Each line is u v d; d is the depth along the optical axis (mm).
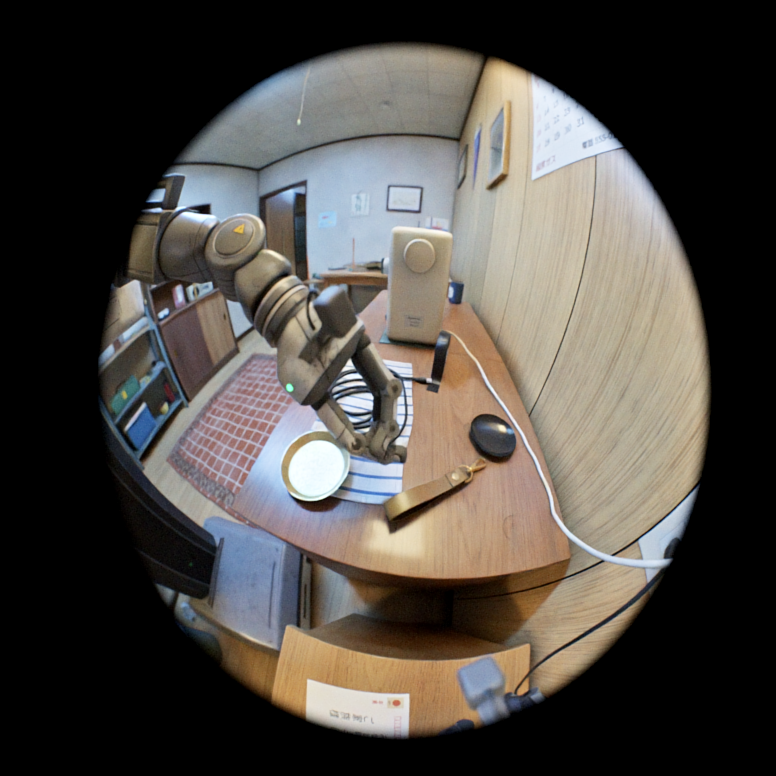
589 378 214
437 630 391
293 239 2972
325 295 103
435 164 1520
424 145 1377
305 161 1480
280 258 128
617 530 106
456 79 377
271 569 439
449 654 178
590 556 132
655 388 91
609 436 162
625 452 128
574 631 83
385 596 614
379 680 110
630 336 129
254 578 390
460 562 178
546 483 245
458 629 412
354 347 172
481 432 328
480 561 176
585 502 179
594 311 197
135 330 555
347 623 334
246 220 103
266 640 236
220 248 92
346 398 370
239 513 178
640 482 94
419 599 610
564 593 143
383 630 342
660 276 63
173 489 630
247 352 2016
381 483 252
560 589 155
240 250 104
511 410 380
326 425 167
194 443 952
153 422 759
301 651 124
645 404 105
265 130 675
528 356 421
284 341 137
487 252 741
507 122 281
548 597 169
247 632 226
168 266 71
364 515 217
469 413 366
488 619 296
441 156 1444
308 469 250
